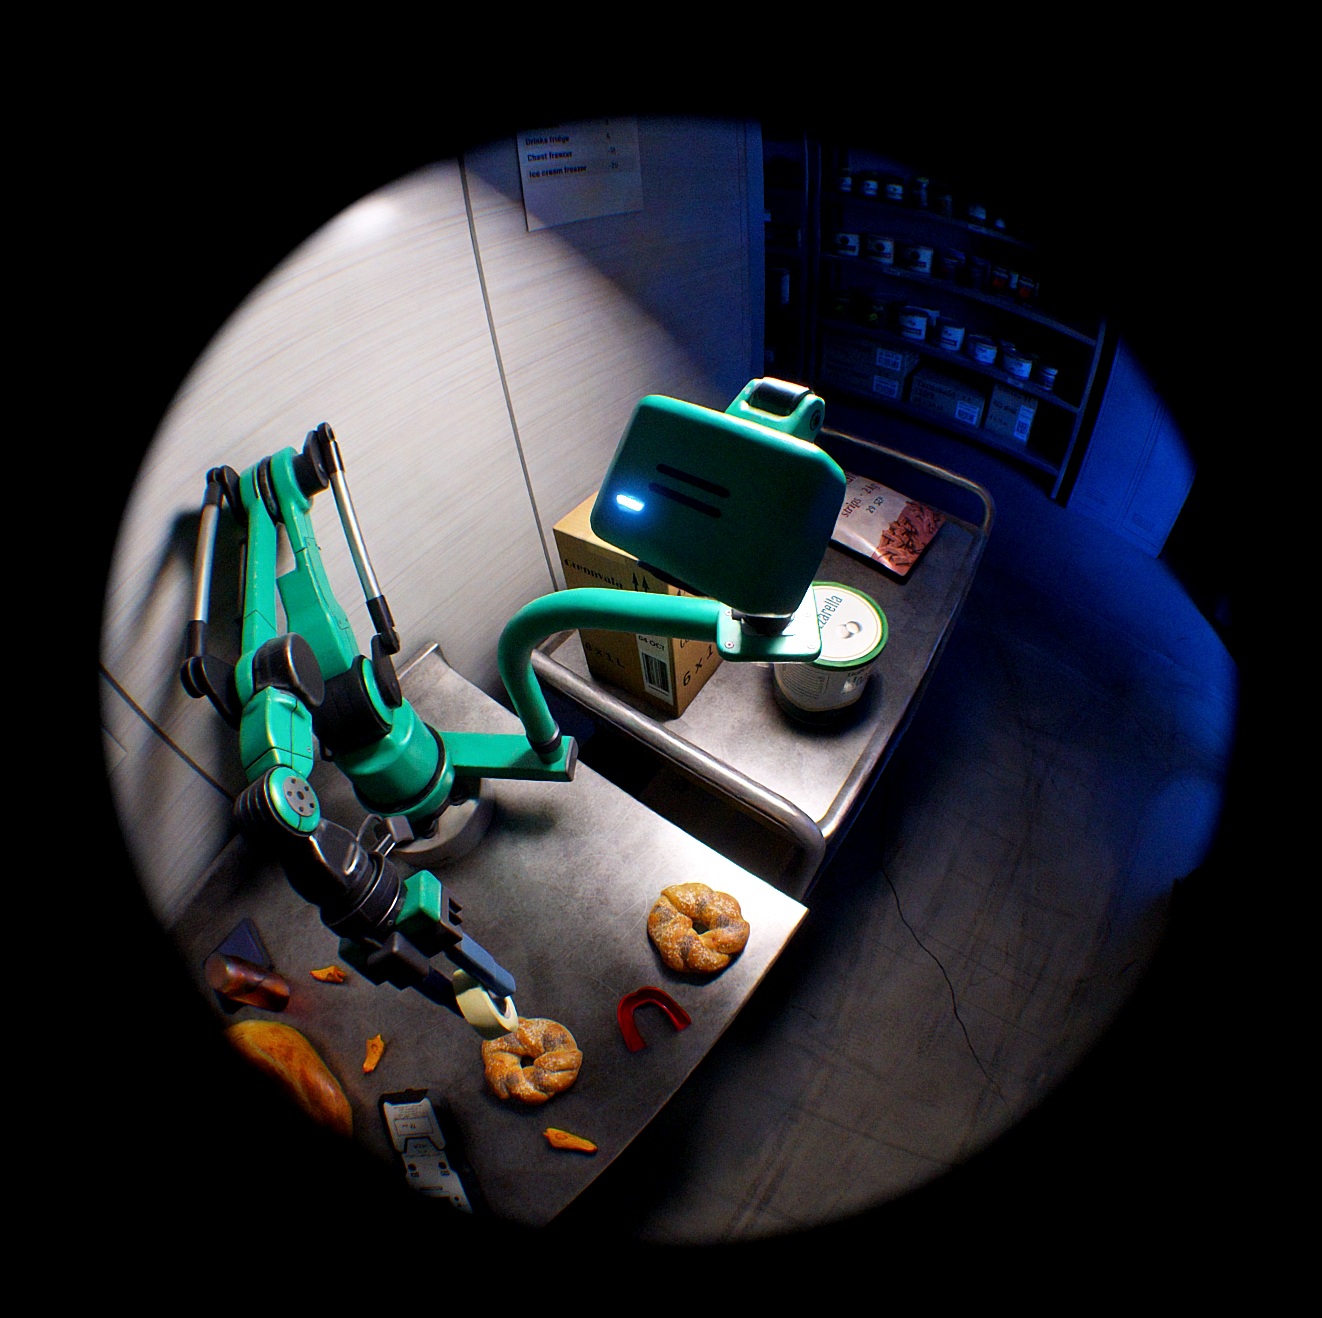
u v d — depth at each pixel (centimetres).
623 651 67.8
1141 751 147.7
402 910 27.8
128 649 34.8
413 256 41.0
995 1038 104.1
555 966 49.1
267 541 35.9
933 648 75.4
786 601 21.3
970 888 130.6
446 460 59.4
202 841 49.0
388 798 47.9
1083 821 136.8
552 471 74.5
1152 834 129.1
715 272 78.2
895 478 245.5
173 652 39.8
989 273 203.8
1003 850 135.7
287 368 37.7
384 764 45.0
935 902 129.7
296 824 23.8
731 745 69.0
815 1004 117.5
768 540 19.3
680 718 71.9
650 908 52.4
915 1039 108.3
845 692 63.9
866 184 181.1
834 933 128.2
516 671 41.8
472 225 43.5
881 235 207.2
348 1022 44.4
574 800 60.2
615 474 22.4
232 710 28.3
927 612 80.6
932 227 203.2
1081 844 132.5
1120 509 208.9
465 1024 45.3
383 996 46.6
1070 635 181.2
